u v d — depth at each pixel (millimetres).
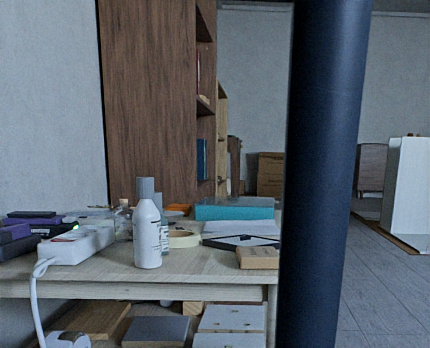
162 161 1744
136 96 1672
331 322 229
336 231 211
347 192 204
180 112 1694
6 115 1066
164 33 1613
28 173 1176
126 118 1694
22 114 1137
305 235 211
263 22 5832
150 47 1625
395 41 5950
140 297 784
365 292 1989
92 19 1581
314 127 193
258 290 788
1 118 1046
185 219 1339
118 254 872
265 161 5911
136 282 776
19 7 1107
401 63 6031
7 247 774
